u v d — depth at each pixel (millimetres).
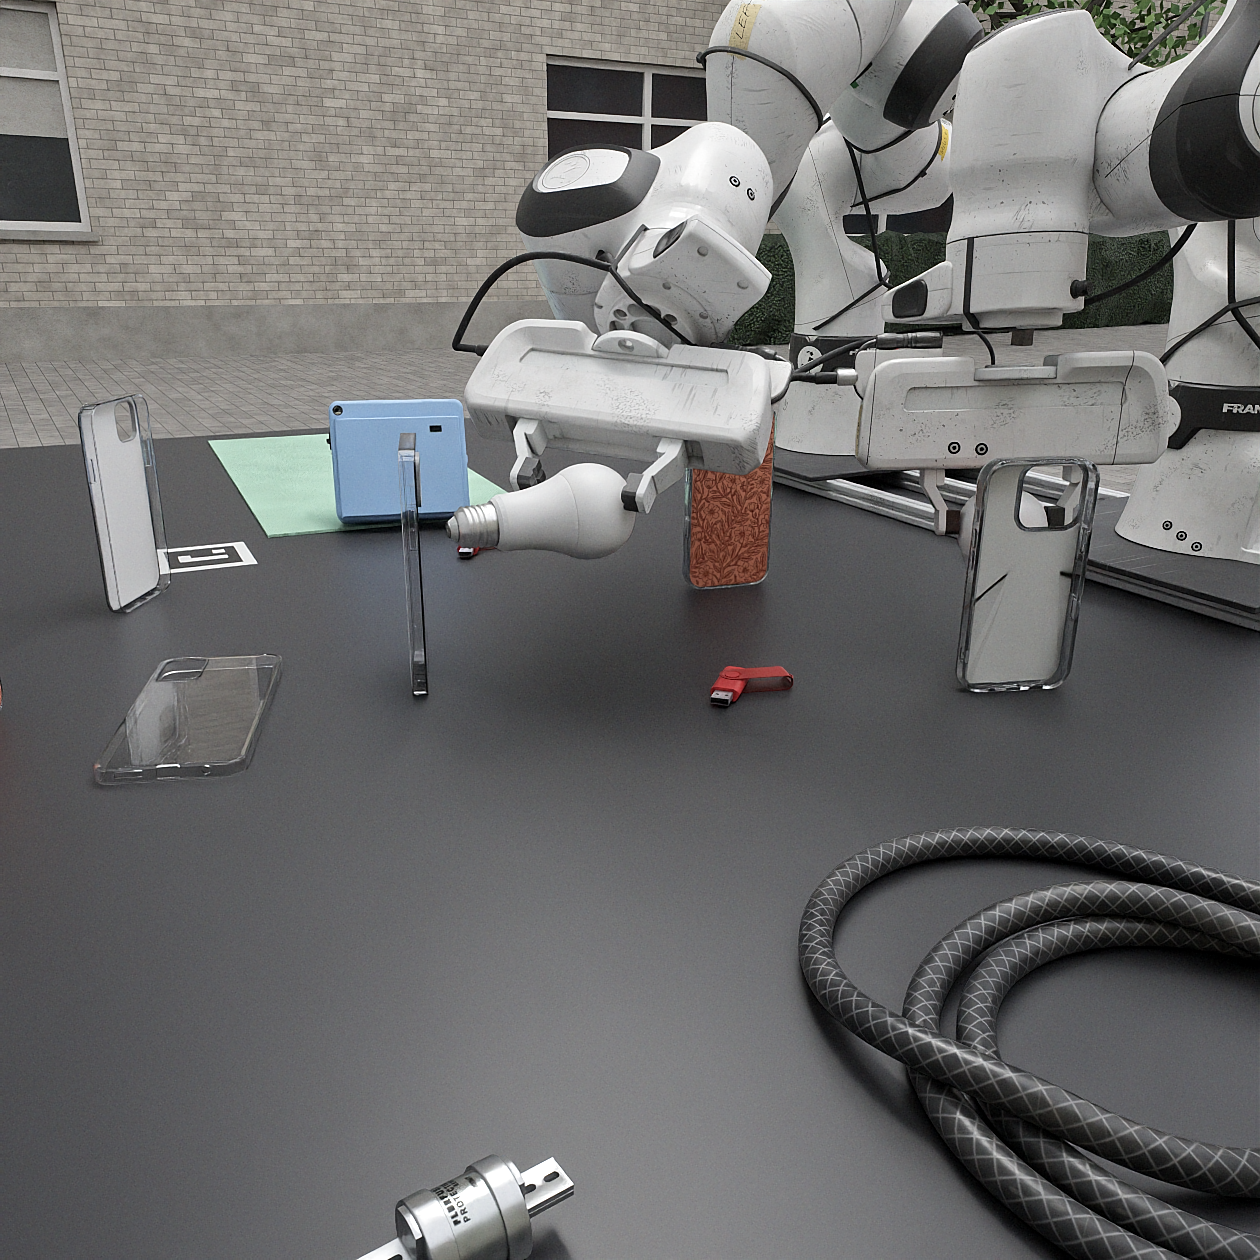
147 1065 407
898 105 997
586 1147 372
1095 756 654
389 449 1108
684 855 544
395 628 849
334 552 1046
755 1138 376
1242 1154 355
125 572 884
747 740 668
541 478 709
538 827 568
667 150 803
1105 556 962
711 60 891
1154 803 601
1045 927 468
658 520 1176
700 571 942
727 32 870
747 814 583
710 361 705
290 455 1470
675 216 753
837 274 1333
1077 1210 334
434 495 1118
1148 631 861
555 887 517
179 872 527
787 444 1418
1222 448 945
